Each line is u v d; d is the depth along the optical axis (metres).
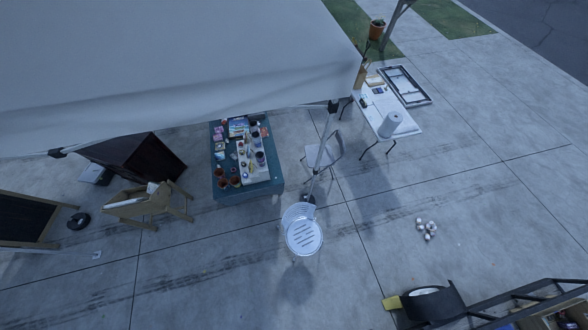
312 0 1.005
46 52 0.700
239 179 1.935
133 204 1.760
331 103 1.027
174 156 2.595
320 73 0.794
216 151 2.197
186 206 2.466
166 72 0.695
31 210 2.180
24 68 0.674
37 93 0.640
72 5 0.723
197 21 0.755
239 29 0.762
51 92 0.645
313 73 0.786
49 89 0.648
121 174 2.481
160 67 0.699
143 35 0.736
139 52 0.718
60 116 0.673
